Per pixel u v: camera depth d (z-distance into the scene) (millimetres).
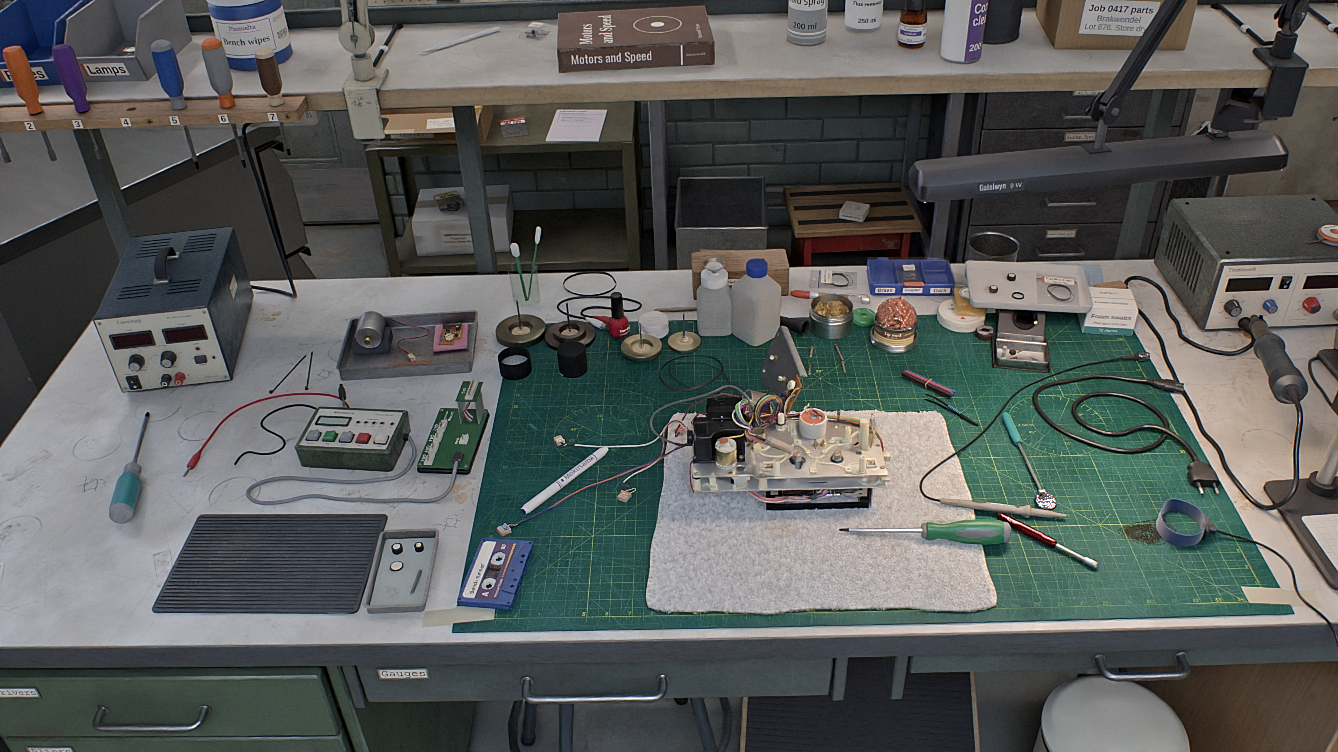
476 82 1408
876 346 1637
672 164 3520
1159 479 1396
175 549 1351
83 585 1307
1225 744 1705
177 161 2194
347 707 1363
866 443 1361
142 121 1373
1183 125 2851
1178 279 1702
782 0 1569
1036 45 1458
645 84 1394
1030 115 2832
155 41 1337
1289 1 1341
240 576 1305
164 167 2174
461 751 1977
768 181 3554
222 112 1369
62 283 2073
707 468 1340
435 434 1486
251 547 1345
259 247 2421
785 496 1383
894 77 1388
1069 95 2799
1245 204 1698
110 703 1334
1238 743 1663
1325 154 3583
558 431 1506
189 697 1326
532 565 1310
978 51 1408
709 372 1602
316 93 1401
